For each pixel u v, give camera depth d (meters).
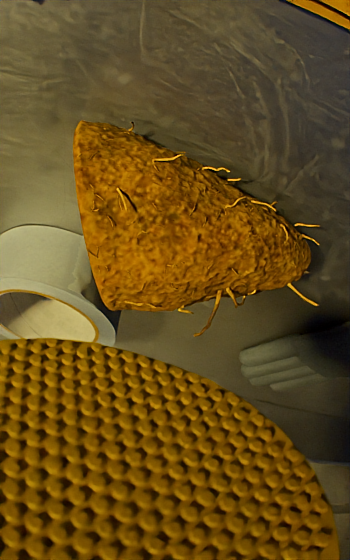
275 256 0.198
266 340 0.358
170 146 0.199
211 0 0.133
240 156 0.199
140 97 0.177
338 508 0.504
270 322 0.331
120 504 0.061
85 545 0.052
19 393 0.078
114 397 0.085
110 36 0.151
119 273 0.172
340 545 0.471
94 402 0.082
